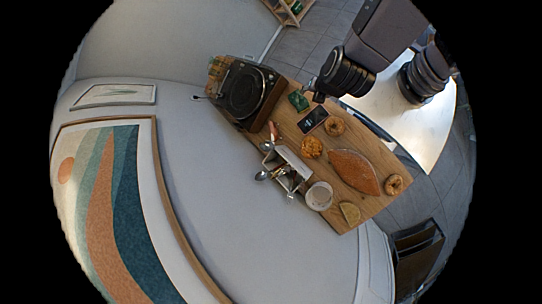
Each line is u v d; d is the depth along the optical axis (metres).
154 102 0.497
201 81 1.181
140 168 0.228
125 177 0.180
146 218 0.161
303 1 0.733
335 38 0.796
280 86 0.478
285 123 0.556
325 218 0.472
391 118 0.298
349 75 0.092
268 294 0.162
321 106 0.427
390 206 0.704
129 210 0.143
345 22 0.635
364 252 0.380
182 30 0.590
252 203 0.383
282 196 0.488
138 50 0.434
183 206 0.250
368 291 0.173
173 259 0.138
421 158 0.213
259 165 0.584
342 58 0.083
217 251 0.210
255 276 0.194
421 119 0.195
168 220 0.186
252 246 0.261
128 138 0.250
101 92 0.222
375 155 0.324
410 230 0.470
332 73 0.101
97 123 0.163
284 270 0.232
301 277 0.224
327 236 0.406
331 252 0.338
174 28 0.522
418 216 0.441
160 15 0.320
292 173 0.557
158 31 0.440
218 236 0.242
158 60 0.660
